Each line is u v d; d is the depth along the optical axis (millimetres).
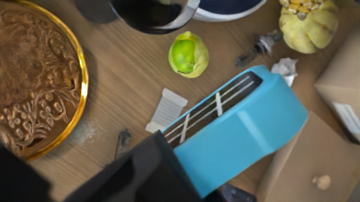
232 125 151
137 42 529
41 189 71
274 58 659
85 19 490
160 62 551
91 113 510
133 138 545
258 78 173
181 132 182
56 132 486
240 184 657
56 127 486
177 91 571
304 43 598
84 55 484
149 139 118
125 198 93
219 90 218
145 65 540
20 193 66
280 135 148
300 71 695
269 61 654
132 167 148
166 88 561
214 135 152
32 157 469
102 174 139
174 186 99
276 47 658
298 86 697
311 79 712
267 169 683
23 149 469
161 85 557
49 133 482
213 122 153
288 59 645
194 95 587
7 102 452
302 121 153
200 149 153
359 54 690
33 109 468
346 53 715
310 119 681
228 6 544
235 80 211
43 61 467
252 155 152
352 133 761
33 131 471
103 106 517
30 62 460
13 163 69
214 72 600
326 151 715
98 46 503
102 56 507
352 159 759
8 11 440
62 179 501
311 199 711
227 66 611
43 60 467
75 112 495
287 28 608
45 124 478
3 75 446
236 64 612
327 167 722
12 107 456
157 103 557
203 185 155
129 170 146
